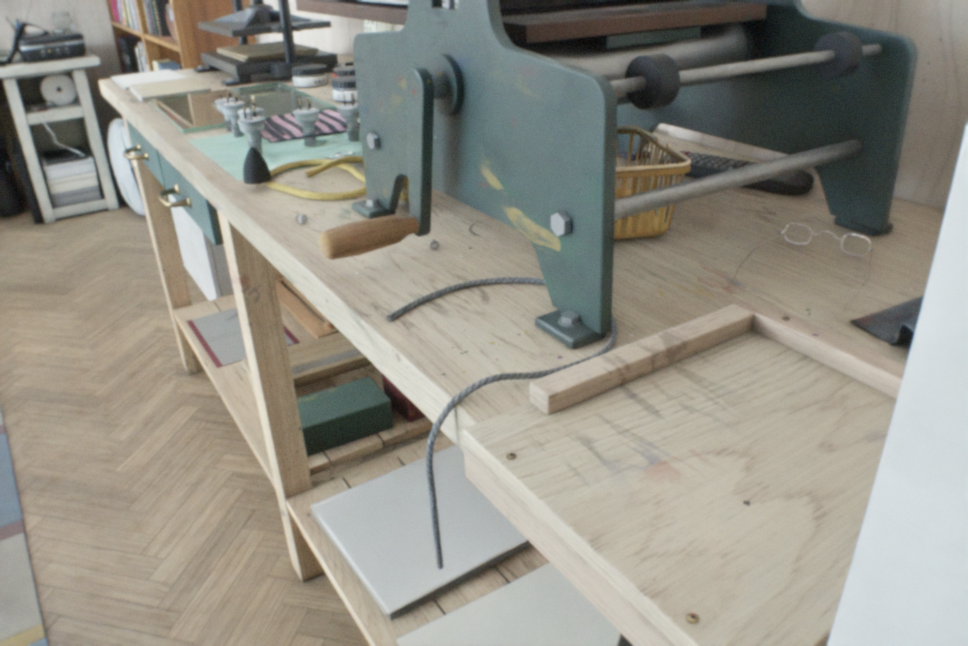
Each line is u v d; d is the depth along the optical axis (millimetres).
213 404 2061
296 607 1417
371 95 779
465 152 647
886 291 627
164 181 1548
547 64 517
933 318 134
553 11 697
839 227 766
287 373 1277
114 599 1439
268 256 815
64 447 1895
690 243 736
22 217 3616
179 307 2118
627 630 349
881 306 602
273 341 1239
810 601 323
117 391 2135
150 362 2282
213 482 1758
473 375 525
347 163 1033
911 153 828
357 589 1173
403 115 728
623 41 656
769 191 870
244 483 1753
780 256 701
